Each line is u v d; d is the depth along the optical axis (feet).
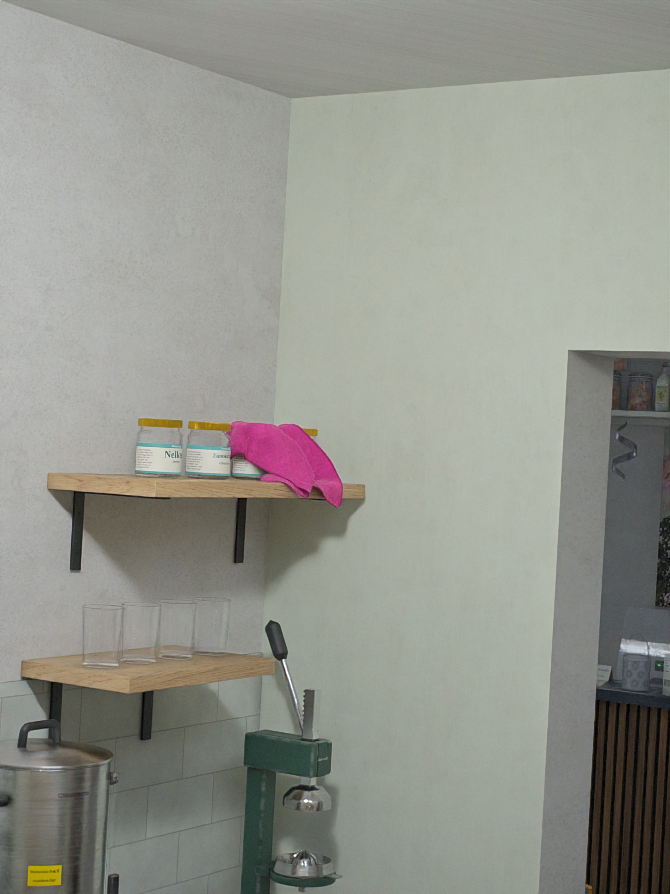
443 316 11.030
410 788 11.071
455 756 10.899
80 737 10.225
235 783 11.513
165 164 10.666
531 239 10.703
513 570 10.711
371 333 11.322
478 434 10.870
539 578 10.612
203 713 11.191
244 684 11.544
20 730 8.912
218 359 11.195
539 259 10.670
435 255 11.074
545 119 10.672
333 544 11.440
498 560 10.769
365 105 11.394
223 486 9.993
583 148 10.527
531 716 10.617
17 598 9.778
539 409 10.642
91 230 10.141
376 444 11.278
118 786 10.530
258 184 11.462
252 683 11.618
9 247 9.596
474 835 10.810
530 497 10.660
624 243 10.364
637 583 26.131
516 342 10.741
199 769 11.184
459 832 10.869
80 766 8.739
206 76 10.957
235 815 11.529
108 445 10.353
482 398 10.861
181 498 10.949
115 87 10.255
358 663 11.310
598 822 21.071
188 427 10.433
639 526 26.138
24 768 8.644
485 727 10.788
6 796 8.669
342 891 11.331
